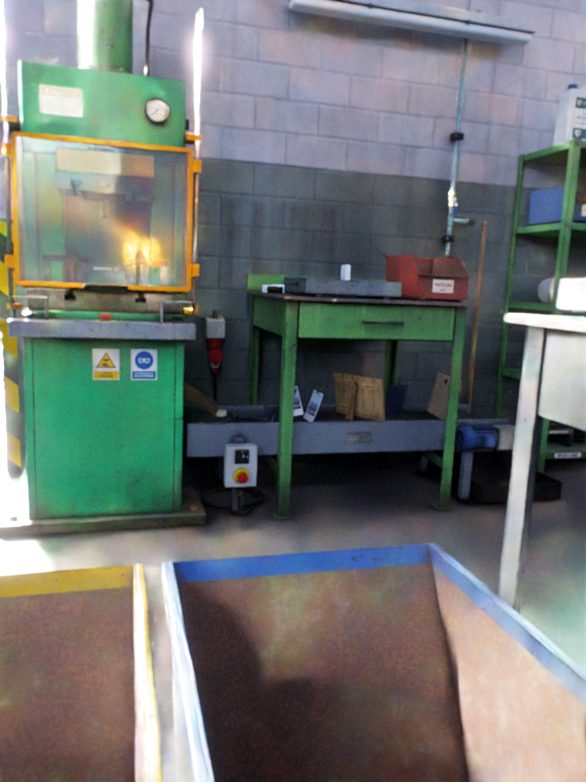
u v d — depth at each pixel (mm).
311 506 2647
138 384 2283
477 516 2617
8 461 2900
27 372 2180
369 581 1129
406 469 3240
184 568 1062
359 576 1128
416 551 1171
